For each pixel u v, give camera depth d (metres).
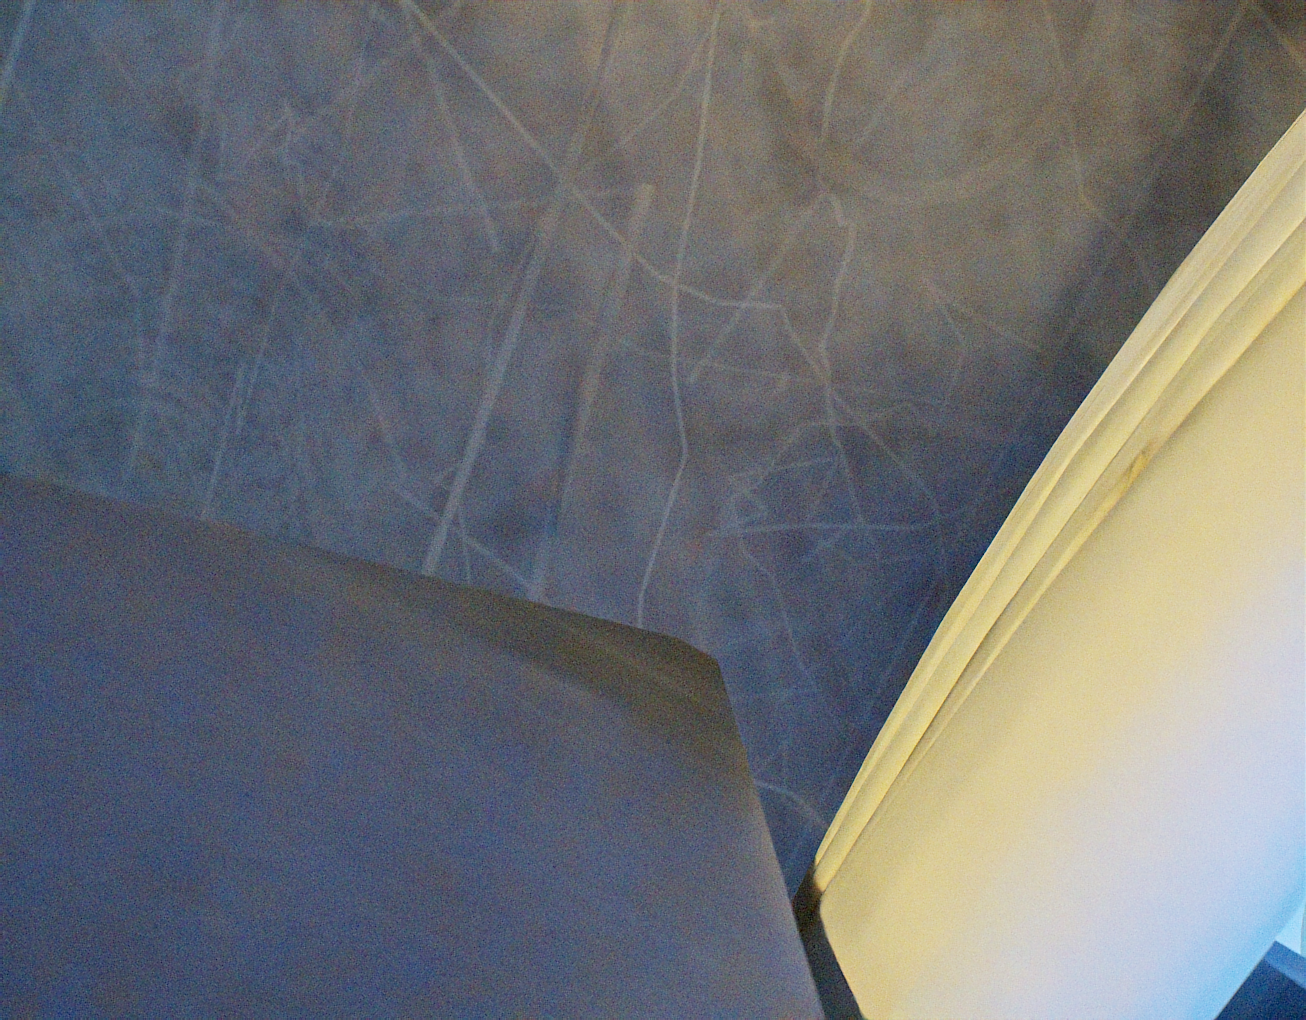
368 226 0.132
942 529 0.146
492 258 0.134
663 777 0.051
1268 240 0.067
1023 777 0.053
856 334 0.139
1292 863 0.052
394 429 0.138
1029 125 0.134
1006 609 0.068
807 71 0.131
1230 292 0.067
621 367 0.138
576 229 0.134
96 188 0.129
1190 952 0.053
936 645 0.082
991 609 0.070
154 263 0.131
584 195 0.133
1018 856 0.053
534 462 0.140
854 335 0.139
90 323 0.133
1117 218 0.138
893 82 0.132
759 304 0.137
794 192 0.134
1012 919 0.053
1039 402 0.143
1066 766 0.052
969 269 0.138
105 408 0.135
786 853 0.157
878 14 0.130
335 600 0.051
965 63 0.132
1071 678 0.052
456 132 0.130
